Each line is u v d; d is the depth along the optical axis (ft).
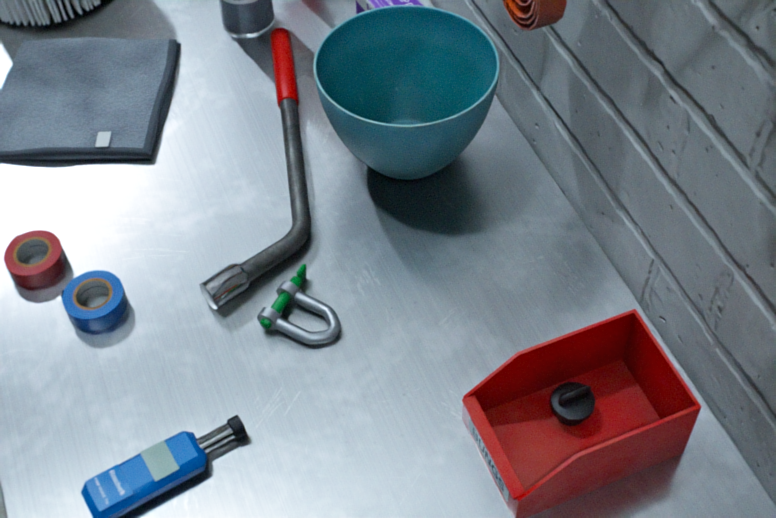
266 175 3.611
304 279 3.314
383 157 3.321
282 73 3.824
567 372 3.020
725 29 2.378
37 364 3.148
